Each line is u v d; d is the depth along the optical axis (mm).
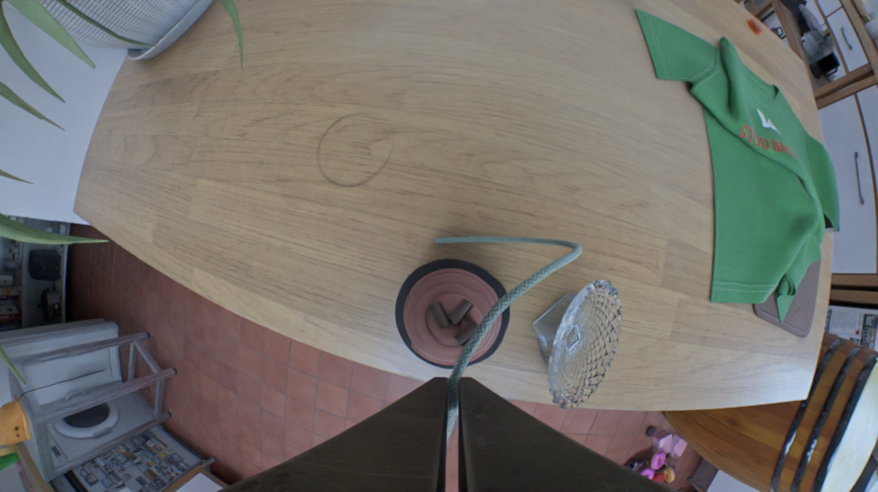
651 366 190
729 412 509
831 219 169
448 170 199
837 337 310
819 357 313
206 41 213
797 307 182
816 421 239
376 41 205
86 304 1130
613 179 197
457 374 94
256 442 1072
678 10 205
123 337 896
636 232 195
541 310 194
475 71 202
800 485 210
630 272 194
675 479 1019
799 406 299
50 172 156
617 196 196
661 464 918
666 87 200
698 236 194
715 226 192
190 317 1105
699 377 188
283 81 205
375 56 204
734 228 190
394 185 199
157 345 1105
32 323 790
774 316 183
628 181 197
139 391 1092
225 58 210
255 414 1080
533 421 52
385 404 1078
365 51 205
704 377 188
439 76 202
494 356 193
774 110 194
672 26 201
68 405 378
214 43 212
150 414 945
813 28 499
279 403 1081
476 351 148
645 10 205
